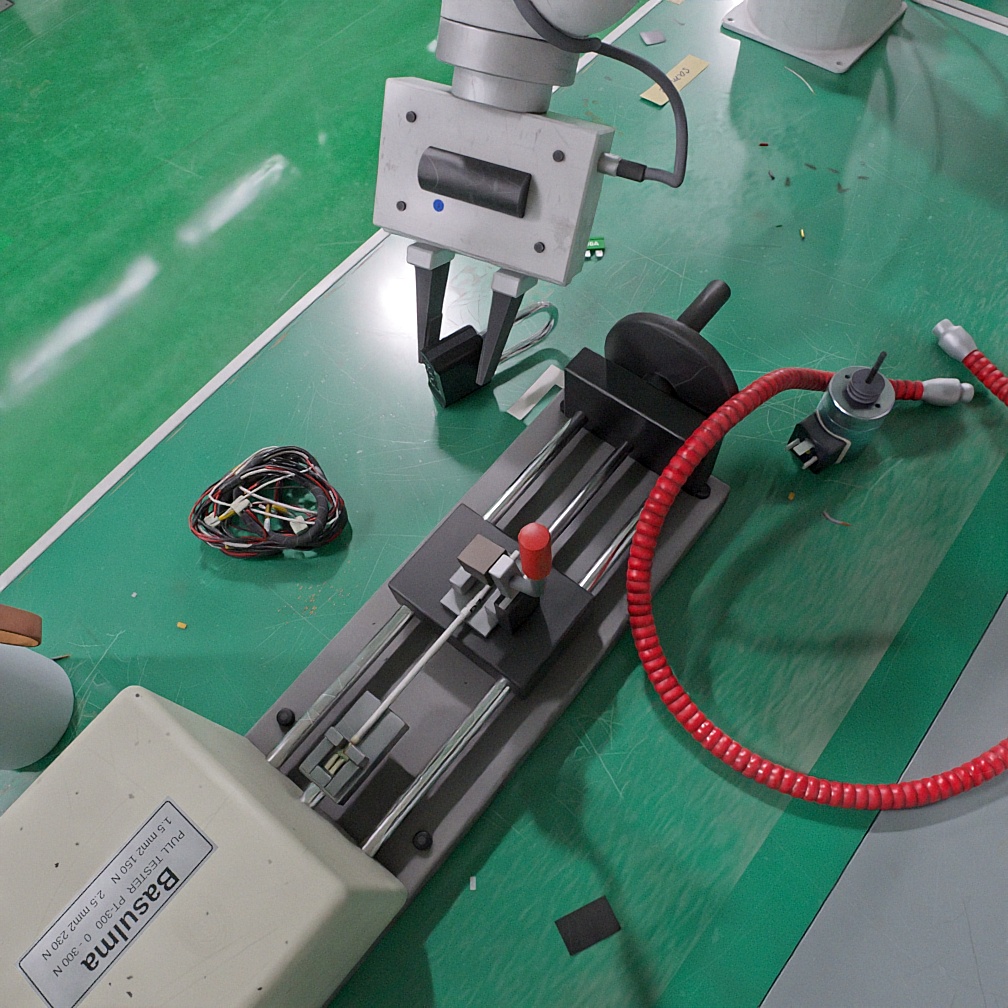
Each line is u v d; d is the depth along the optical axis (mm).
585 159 410
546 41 383
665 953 391
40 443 1545
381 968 397
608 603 451
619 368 456
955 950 381
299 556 503
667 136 647
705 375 431
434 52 1997
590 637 443
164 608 494
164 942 273
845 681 443
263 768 377
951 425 510
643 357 454
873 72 667
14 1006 267
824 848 406
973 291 556
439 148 437
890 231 586
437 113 428
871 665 446
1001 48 672
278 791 351
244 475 487
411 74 1963
